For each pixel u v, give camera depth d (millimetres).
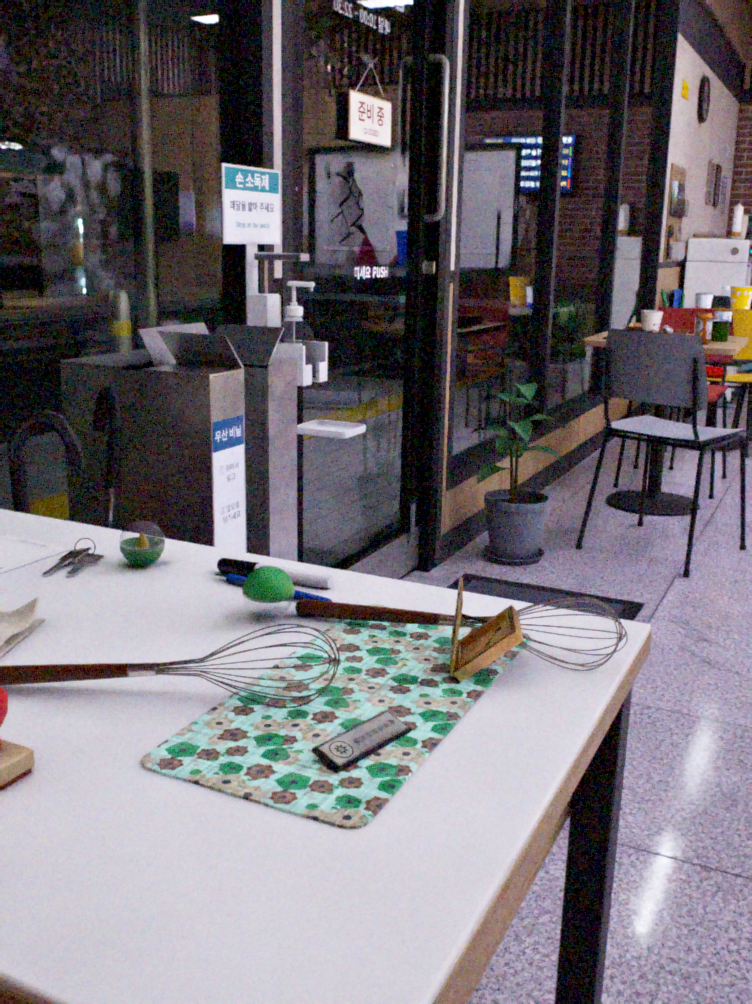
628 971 1514
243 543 1634
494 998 1455
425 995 448
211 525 1551
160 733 682
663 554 3596
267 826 576
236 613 905
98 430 1553
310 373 1995
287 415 1710
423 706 726
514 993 1465
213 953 472
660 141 6128
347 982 455
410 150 2975
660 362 3293
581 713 724
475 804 603
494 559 3462
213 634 856
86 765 638
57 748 659
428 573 3340
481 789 620
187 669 721
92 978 453
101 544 1100
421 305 3101
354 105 2541
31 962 462
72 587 963
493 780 631
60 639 838
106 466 1499
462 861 547
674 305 6650
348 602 938
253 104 2116
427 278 3126
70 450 1304
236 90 2126
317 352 2050
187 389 1512
